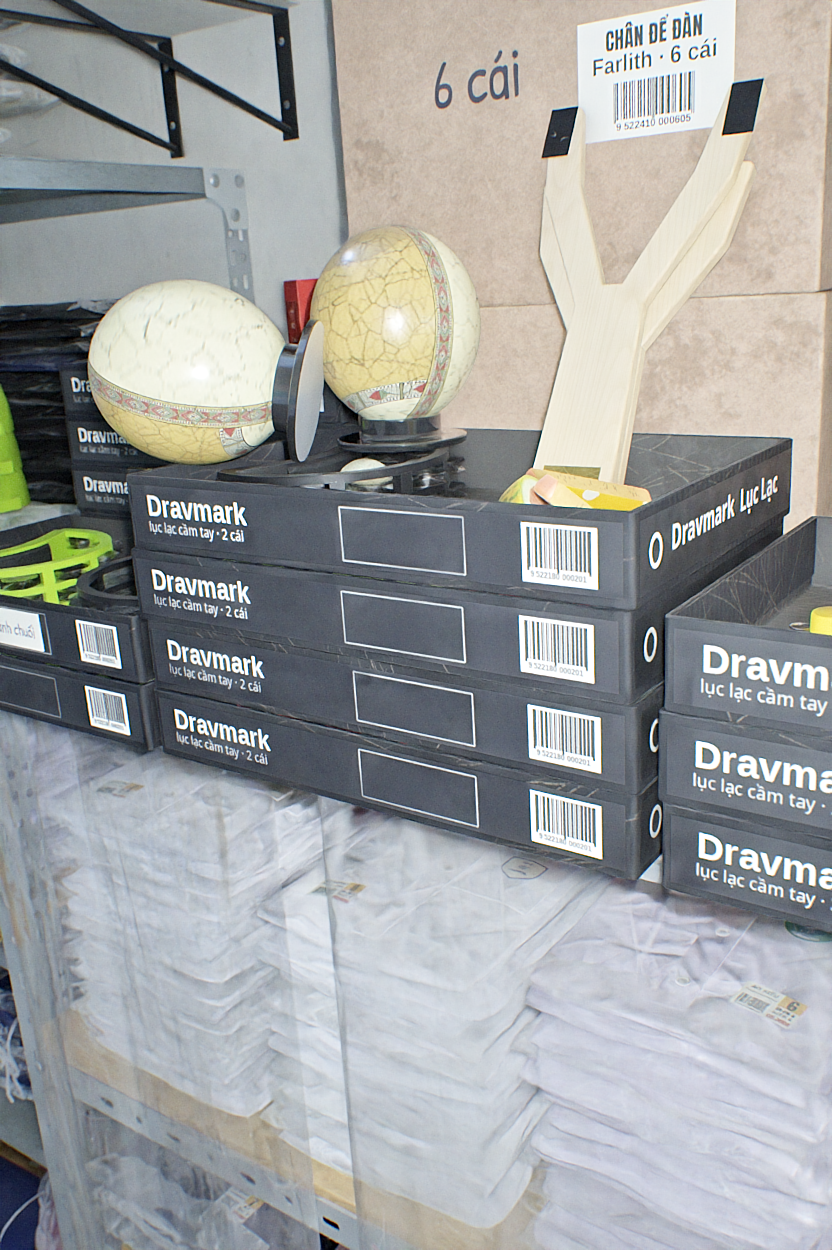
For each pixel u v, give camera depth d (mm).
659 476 809
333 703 716
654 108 754
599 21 758
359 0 855
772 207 730
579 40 769
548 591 599
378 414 828
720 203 708
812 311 729
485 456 890
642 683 598
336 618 692
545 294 837
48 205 1648
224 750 790
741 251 748
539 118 801
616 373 711
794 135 710
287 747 751
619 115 768
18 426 1530
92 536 1126
